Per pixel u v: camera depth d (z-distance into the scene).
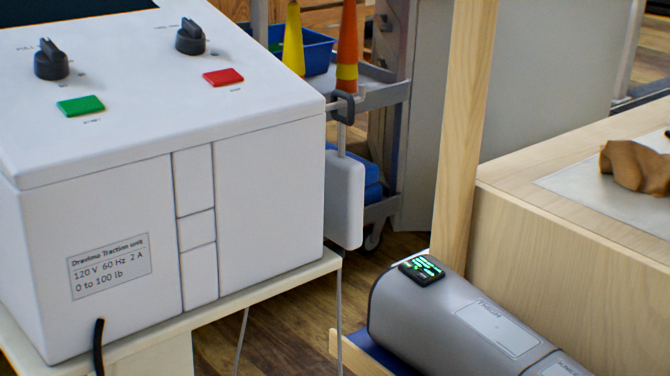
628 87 3.812
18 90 0.638
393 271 1.270
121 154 0.606
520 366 1.098
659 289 1.105
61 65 0.655
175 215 0.668
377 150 2.808
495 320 1.181
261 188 0.716
